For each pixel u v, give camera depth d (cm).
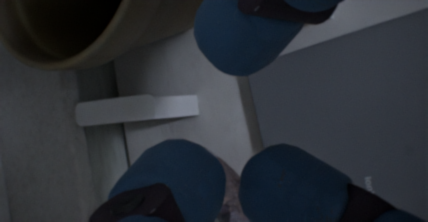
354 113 58.7
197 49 72.4
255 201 12.7
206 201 11.2
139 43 60.5
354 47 58.4
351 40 58.6
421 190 54.9
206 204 11.2
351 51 58.7
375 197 11.9
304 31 64.1
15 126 76.4
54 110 71.6
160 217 9.8
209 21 12.2
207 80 71.7
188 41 73.2
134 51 78.3
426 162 54.6
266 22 11.3
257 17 11.3
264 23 11.4
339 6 61.6
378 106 57.2
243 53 12.2
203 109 72.2
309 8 10.4
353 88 58.7
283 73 63.2
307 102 61.7
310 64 61.3
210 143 71.8
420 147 54.9
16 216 77.3
